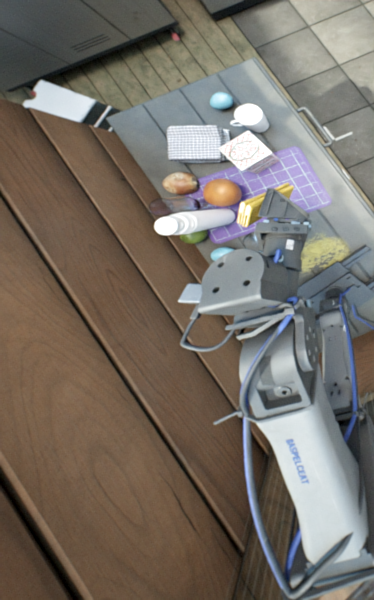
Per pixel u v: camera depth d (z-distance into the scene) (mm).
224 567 353
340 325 432
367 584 451
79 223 499
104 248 510
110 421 349
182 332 545
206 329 603
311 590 160
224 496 409
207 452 430
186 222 443
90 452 314
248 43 1355
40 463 277
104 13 1038
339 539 165
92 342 390
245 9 1368
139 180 752
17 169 462
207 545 352
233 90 693
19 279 364
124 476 326
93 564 265
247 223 318
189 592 310
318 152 681
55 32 1032
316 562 164
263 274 176
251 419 168
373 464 219
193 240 603
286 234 284
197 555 337
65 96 1043
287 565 170
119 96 1343
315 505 169
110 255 511
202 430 446
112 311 445
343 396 294
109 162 689
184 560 324
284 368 168
